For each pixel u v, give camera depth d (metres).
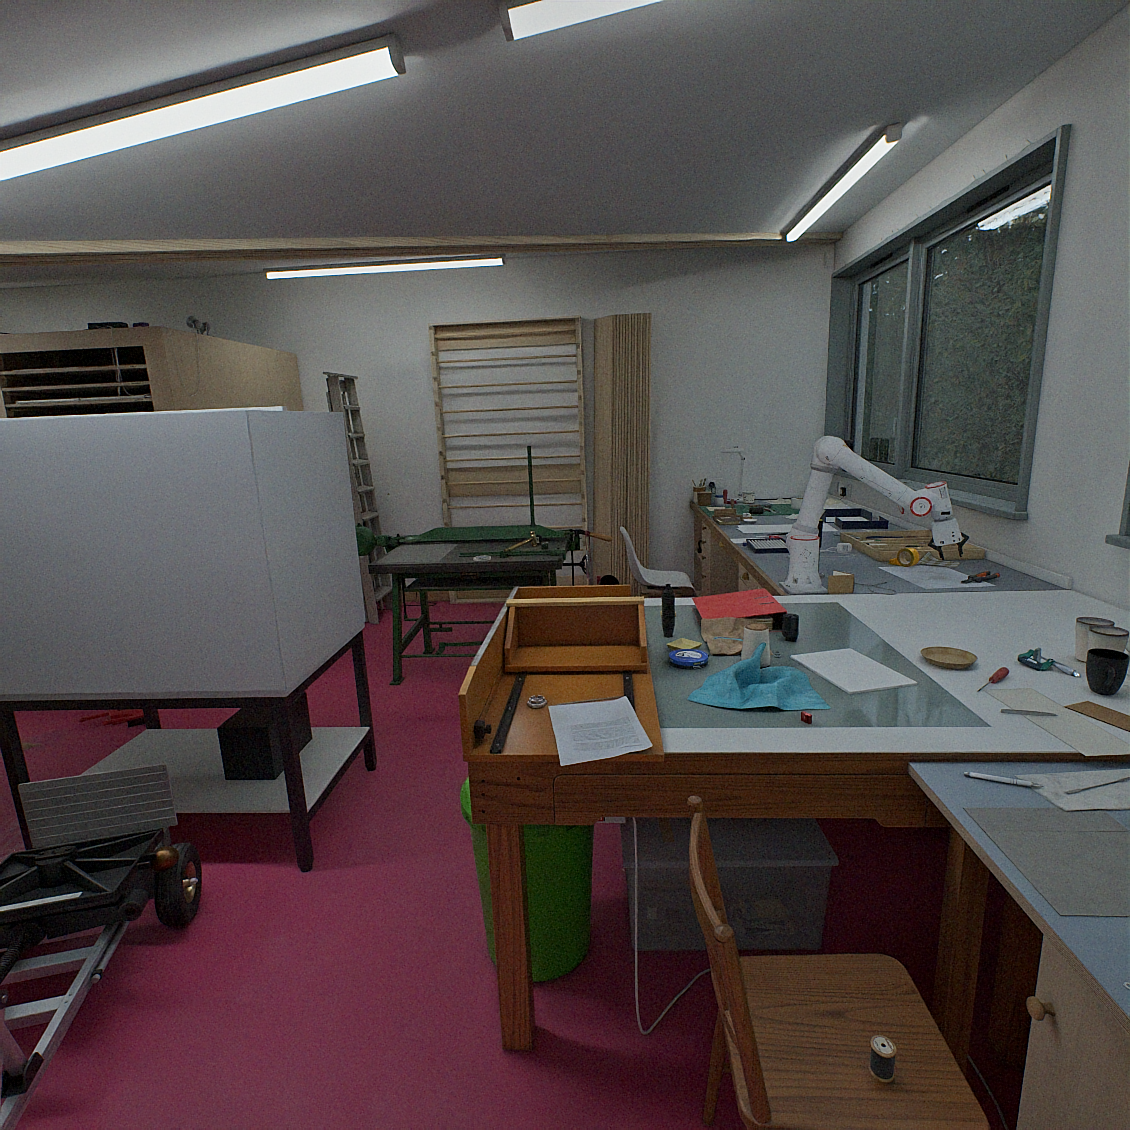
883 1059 1.176
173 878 2.171
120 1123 1.617
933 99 2.854
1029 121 2.892
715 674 1.863
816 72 2.383
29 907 1.845
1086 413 2.588
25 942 1.823
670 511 5.956
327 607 2.688
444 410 5.898
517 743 1.557
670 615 2.290
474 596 6.246
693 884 1.206
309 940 2.172
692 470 5.862
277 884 2.446
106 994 1.993
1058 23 2.375
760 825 2.678
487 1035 1.809
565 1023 1.835
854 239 4.957
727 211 3.964
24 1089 1.450
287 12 1.546
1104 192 2.468
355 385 5.598
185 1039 1.834
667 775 1.538
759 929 2.124
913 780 1.498
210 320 5.867
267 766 2.709
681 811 1.556
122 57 1.587
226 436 2.137
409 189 2.706
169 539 2.226
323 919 2.262
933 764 1.474
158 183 2.240
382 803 2.945
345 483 2.911
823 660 2.026
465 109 2.153
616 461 5.658
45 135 1.805
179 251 2.774
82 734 3.757
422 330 5.758
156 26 1.507
